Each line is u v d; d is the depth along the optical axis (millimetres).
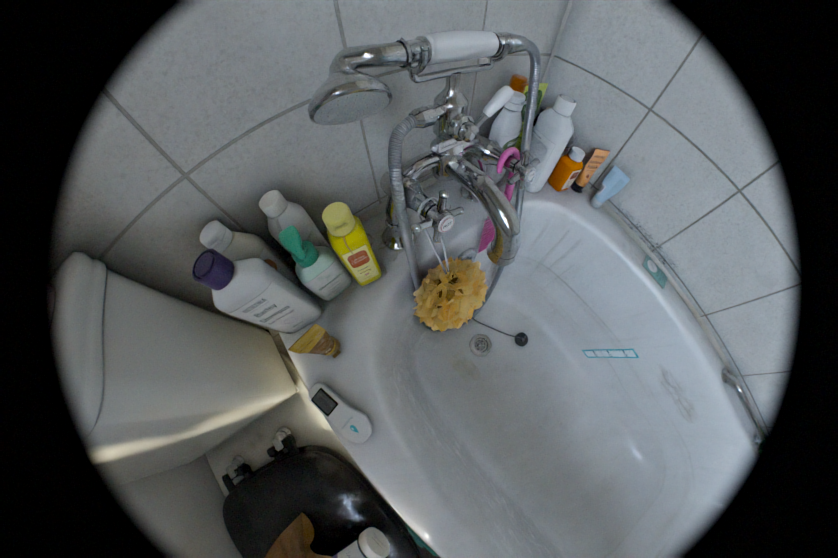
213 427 213
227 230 193
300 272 248
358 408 274
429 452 292
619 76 221
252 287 182
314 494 277
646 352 402
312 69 150
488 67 176
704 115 153
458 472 327
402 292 356
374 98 133
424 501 225
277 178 223
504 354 666
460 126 215
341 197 318
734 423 219
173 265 191
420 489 232
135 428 96
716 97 124
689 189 233
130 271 147
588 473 501
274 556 212
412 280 359
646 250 367
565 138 285
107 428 70
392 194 235
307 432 361
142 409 98
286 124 181
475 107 319
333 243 227
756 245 161
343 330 314
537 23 209
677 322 314
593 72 250
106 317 94
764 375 181
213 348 220
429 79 160
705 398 281
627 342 445
